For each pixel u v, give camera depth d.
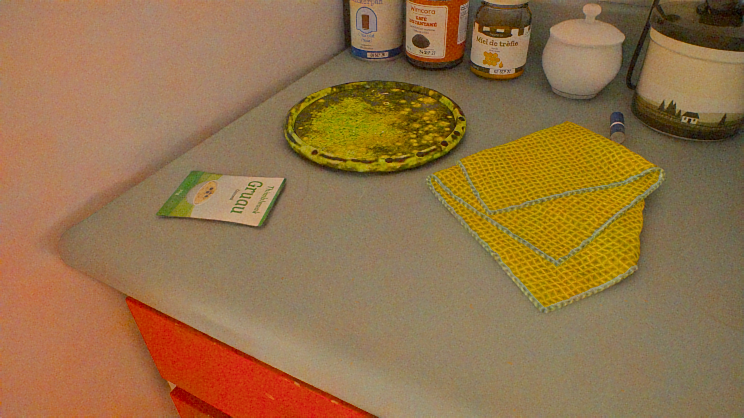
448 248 0.396
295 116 0.561
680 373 0.299
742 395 0.286
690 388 0.291
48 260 0.446
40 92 0.400
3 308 0.419
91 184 0.465
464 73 0.675
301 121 0.552
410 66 0.699
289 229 0.421
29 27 0.378
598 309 0.342
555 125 0.553
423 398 0.293
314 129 0.537
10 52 0.371
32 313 0.445
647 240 0.397
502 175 0.454
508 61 0.632
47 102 0.407
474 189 0.444
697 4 0.516
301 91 0.642
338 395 0.321
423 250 0.395
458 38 0.662
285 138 0.526
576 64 0.565
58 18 0.396
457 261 0.384
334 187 0.468
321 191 0.463
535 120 0.563
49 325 0.464
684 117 0.507
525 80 0.652
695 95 0.491
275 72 0.666
